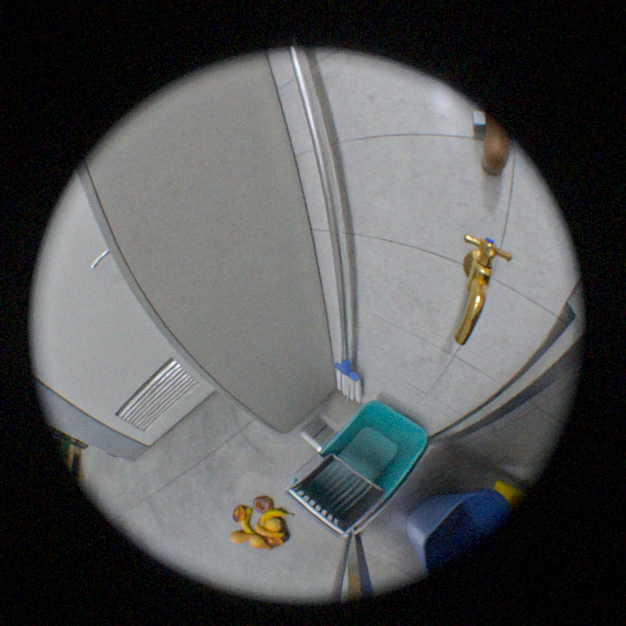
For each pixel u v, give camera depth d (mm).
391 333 422
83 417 308
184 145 123
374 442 632
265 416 590
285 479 613
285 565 240
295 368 593
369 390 699
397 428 531
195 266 256
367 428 689
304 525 417
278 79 100
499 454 225
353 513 279
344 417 808
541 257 68
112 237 121
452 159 99
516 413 167
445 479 317
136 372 596
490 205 101
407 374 458
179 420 884
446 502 186
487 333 204
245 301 363
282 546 327
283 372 556
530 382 105
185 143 122
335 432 756
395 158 158
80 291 272
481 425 223
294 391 653
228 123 139
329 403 882
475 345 237
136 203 127
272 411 608
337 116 144
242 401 475
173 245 210
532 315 110
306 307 507
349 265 394
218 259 282
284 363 541
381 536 238
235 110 126
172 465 640
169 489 506
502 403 165
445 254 209
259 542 311
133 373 582
